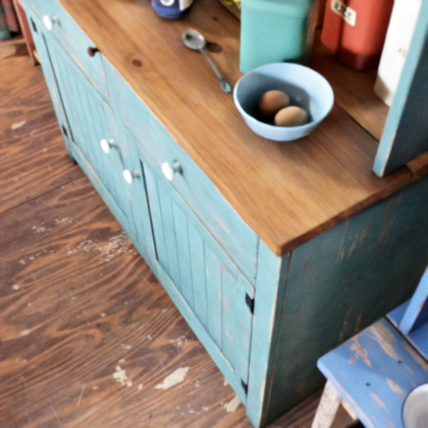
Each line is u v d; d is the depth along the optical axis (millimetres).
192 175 1064
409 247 1199
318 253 961
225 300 1262
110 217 1942
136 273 1811
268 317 1057
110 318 1718
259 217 856
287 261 915
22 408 1560
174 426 1529
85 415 1548
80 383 1600
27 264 1833
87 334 1688
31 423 1536
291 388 1416
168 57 1080
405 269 1285
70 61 1467
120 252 1858
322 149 937
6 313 1730
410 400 923
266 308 1045
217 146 943
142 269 1819
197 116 985
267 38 974
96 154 1727
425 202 1077
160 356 1646
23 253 1858
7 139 2162
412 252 1232
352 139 950
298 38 960
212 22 1143
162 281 1700
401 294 1401
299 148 939
